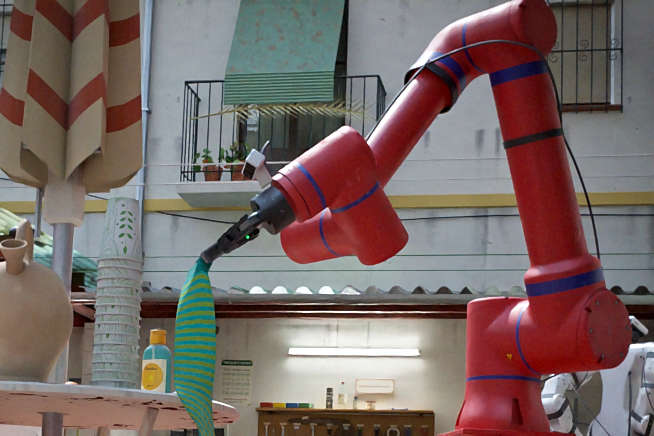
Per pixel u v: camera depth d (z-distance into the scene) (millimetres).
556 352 2743
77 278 11450
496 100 2728
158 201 13088
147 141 13227
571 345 2708
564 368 2770
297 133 12383
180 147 13152
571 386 5783
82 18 2504
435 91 2717
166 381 2627
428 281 12504
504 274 12374
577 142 12398
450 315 12338
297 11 12894
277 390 12653
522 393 2847
